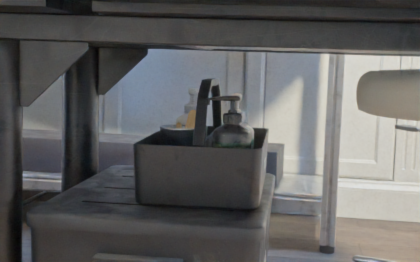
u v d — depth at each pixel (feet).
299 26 2.931
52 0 2.777
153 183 3.327
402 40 2.878
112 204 3.402
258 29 2.957
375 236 6.116
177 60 6.979
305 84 6.807
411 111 3.306
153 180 3.325
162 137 3.746
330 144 5.392
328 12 2.755
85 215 3.101
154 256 3.058
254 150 3.243
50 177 6.012
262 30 2.955
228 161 3.264
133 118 7.114
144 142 3.585
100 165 6.054
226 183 3.282
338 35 2.913
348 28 2.904
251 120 6.894
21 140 3.235
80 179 4.388
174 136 3.695
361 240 5.956
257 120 6.886
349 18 2.799
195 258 3.032
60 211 3.167
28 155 6.193
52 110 7.228
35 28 3.098
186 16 2.994
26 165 6.208
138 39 3.037
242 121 3.633
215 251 3.014
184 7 2.834
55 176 6.001
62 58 3.137
